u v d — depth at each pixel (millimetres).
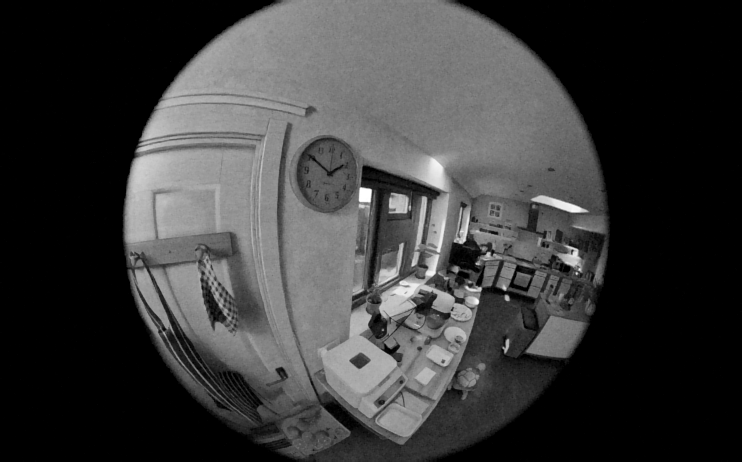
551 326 660
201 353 205
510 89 242
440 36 160
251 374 367
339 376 426
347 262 638
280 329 432
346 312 700
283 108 310
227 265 332
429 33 159
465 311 1193
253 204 346
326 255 553
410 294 1280
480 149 920
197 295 249
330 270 579
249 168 338
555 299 896
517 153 719
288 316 455
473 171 1497
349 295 690
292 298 473
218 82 141
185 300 210
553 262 1813
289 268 451
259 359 416
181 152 163
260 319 423
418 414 332
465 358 1314
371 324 674
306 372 562
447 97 454
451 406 671
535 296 1973
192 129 146
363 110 521
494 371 922
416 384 539
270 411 392
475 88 345
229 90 172
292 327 483
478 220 3625
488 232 3304
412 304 708
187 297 218
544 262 2180
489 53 141
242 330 372
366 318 958
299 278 484
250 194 354
